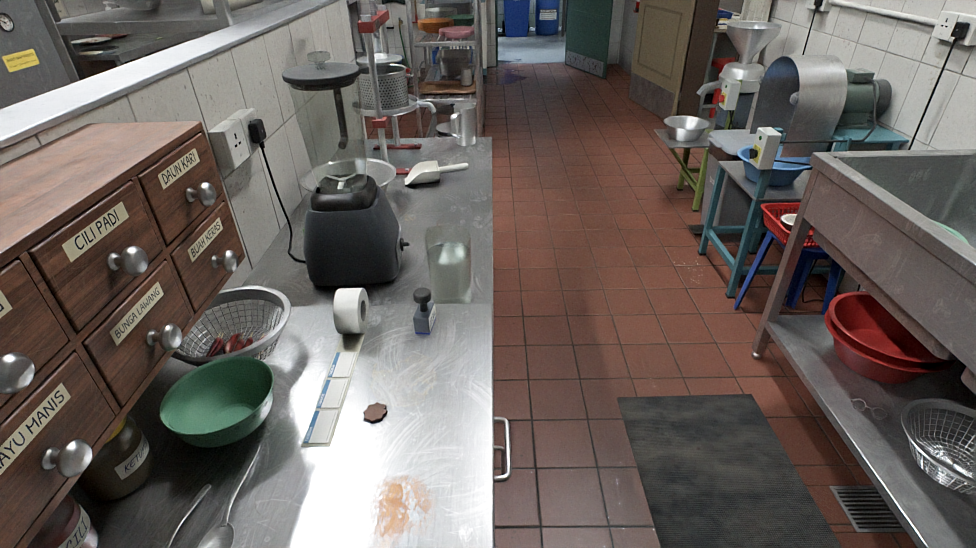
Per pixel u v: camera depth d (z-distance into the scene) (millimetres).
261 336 948
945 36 1811
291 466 714
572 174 3709
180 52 1084
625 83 5852
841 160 1625
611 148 4131
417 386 835
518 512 1559
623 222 3087
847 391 1668
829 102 1980
